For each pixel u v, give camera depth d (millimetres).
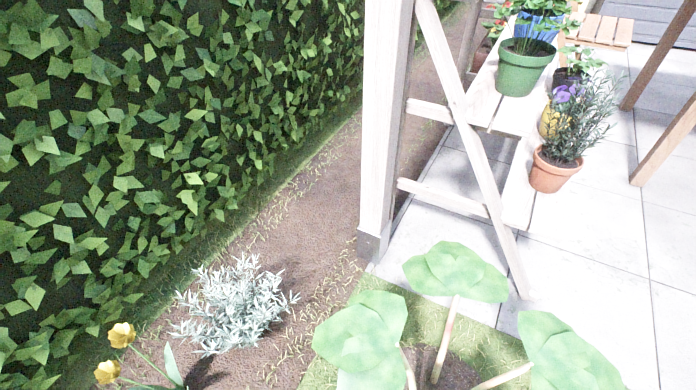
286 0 1142
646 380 875
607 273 1101
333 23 1359
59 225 737
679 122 1181
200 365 925
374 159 848
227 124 1063
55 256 757
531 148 1086
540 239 1203
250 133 1148
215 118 1038
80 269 789
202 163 1014
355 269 1129
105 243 824
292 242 1214
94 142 703
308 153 1589
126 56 731
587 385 554
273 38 1127
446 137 1658
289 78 1299
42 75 631
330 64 1534
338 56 1574
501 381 645
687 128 1181
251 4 995
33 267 702
